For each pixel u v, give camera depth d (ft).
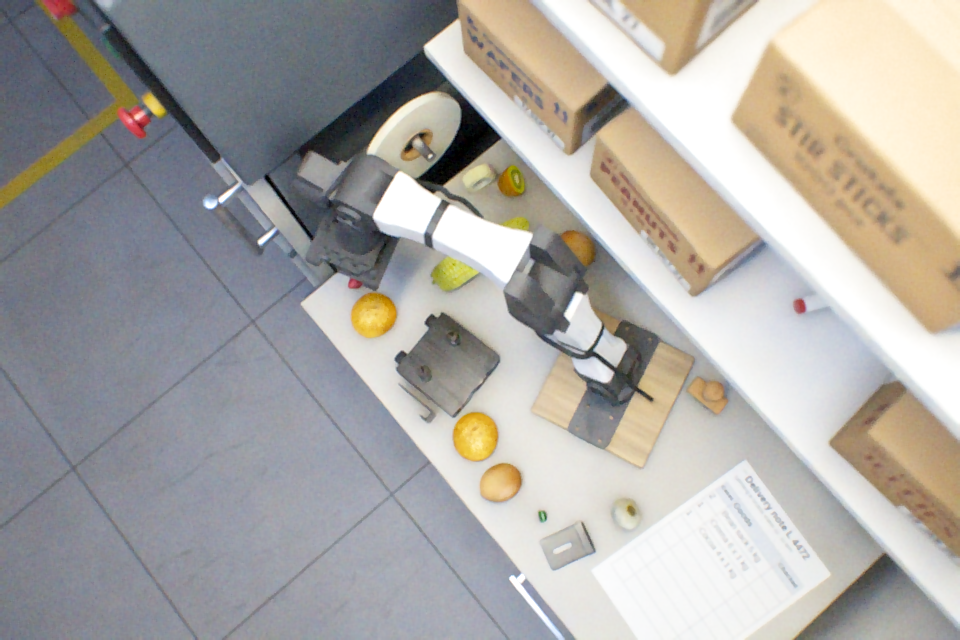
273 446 7.708
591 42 2.340
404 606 7.376
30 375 7.943
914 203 1.842
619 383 4.239
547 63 3.157
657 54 2.270
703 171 2.287
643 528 4.555
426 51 3.642
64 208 8.266
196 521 7.602
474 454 4.579
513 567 7.402
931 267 1.944
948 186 1.805
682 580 4.491
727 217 3.007
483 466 4.659
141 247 8.150
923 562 3.119
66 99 8.502
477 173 4.812
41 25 8.683
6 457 7.796
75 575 7.554
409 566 7.442
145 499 7.662
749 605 4.450
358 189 3.463
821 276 2.179
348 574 7.451
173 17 2.722
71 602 7.508
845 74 1.867
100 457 7.757
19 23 8.699
